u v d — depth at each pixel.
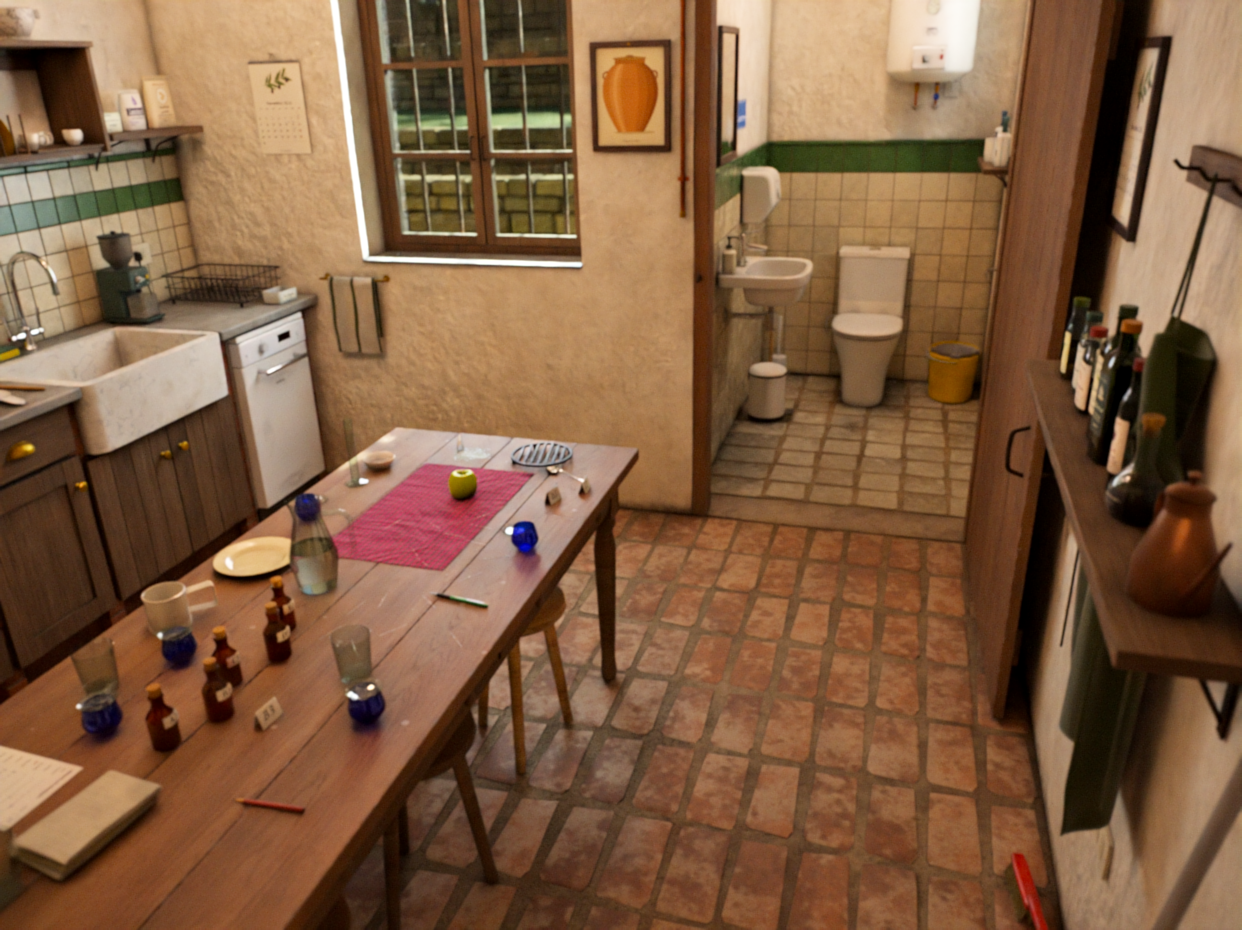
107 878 1.364
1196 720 1.399
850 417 5.232
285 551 2.256
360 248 4.154
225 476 3.855
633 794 2.581
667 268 3.786
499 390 4.215
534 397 4.176
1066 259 2.291
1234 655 1.165
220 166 4.205
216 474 3.803
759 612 3.410
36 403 2.949
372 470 2.736
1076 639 1.828
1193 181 1.587
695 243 3.713
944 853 2.355
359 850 1.559
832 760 2.679
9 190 3.478
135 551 3.427
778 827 2.450
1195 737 1.396
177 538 3.624
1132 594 1.283
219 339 3.729
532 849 2.406
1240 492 1.307
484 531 2.354
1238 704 1.245
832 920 2.181
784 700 2.936
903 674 3.042
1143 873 1.587
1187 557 1.222
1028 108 3.005
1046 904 2.205
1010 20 4.959
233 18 3.928
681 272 3.775
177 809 1.489
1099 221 2.473
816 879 2.292
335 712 1.707
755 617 3.380
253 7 3.885
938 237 5.444
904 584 3.560
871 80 5.254
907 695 2.941
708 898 2.249
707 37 3.422
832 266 5.677
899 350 5.746
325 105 3.954
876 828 2.438
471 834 2.460
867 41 5.188
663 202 3.692
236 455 3.908
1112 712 1.570
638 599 3.518
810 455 4.746
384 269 4.158
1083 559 1.430
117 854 1.406
